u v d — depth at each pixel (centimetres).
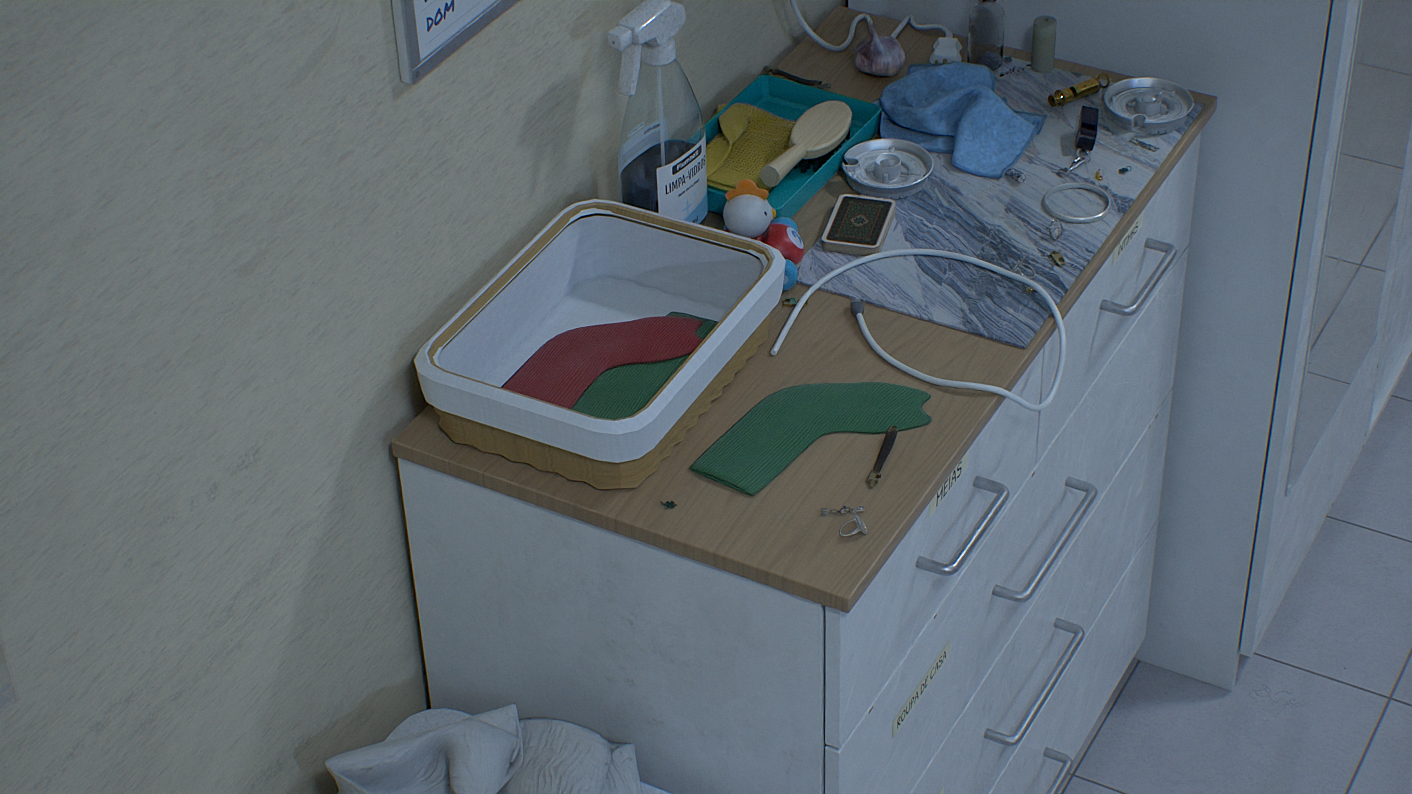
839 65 273.5
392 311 218.5
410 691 241.2
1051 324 233.9
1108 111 263.2
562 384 224.7
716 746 223.8
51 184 172.9
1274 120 267.7
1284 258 277.0
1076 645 268.2
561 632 225.6
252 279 197.9
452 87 217.0
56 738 191.5
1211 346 288.8
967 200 250.5
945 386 226.2
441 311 226.1
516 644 230.0
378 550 228.0
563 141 237.9
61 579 186.5
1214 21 264.6
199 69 184.2
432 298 224.0
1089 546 276.0
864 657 215.1
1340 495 348.8
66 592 187.5
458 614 231.8
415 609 237.5
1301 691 317.6
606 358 228.2
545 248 232.9
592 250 238.9
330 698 227.7
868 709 220.6
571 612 223.3
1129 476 283.6
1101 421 265.4
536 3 226.0
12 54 165.7
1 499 177.6
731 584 210.4
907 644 225.3
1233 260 280.5
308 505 214.9
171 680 203.5
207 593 204.7
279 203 198.3
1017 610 256.2
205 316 193.6
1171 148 257.7
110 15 173.5
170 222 186.3
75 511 185.7
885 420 221.8
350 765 219.9
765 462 217.2
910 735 234.2
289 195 199.3
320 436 213.6
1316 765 307.2
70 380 180.8
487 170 226.5
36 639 185.8
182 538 199.2
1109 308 251.5
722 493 214.5
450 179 221.1
